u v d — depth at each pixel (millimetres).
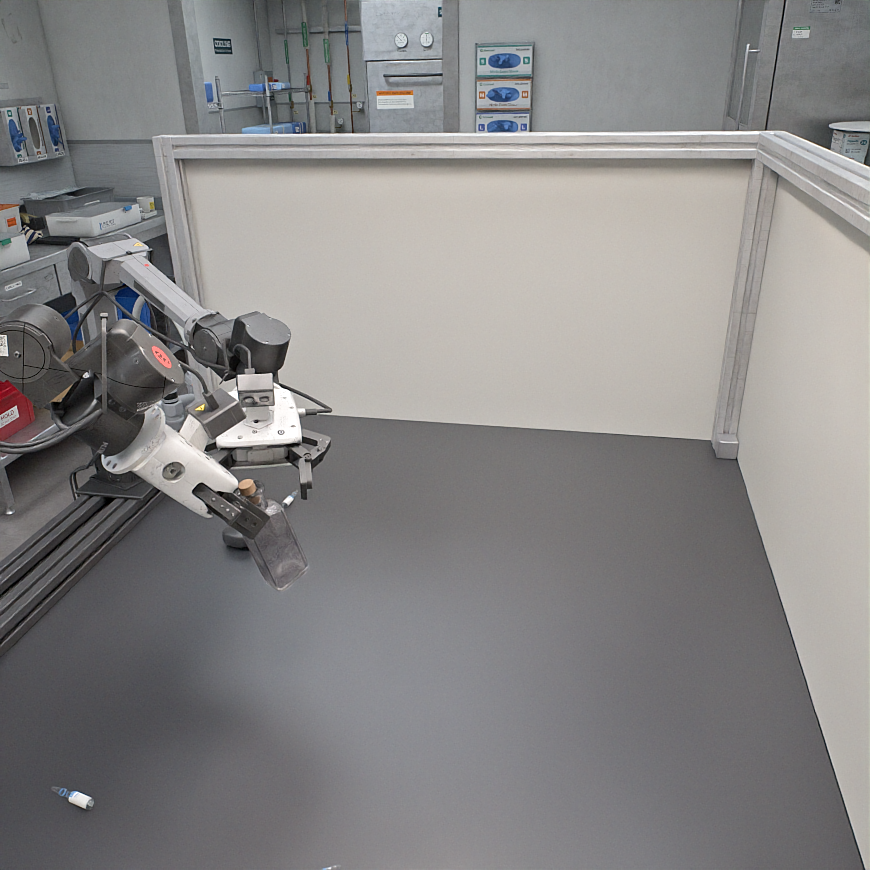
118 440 705
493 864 755
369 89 6224
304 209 1546
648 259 1453
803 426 1058
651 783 835
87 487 1359
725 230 1404
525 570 1189
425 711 935
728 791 824
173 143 1502
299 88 6860
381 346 1637
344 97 7560
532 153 1378
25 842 788
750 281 1403
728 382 1480
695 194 1389
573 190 1428
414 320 1598
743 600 1112
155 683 987
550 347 1563
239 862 763
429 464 1509
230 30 6702
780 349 1217
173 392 2665
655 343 1517
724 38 3298
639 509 1342
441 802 819
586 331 1535
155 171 4068
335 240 1560
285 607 1120
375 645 1043
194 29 3805
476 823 796
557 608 1105
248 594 1150
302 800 825
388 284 1576
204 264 1640
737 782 834
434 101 6162
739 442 1490
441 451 1559
